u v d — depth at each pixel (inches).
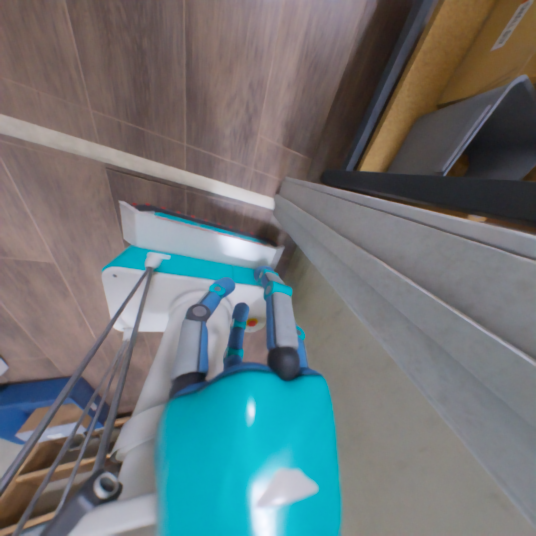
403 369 6.02
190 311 3.90
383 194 13.66
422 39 12.92
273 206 22.64
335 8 13.95
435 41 12.93
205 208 20.65
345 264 9.03
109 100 13.74
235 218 22.38
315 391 2.58
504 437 3.76
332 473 2.05
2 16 10.64
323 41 14.89
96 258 20.81
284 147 18.98
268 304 3.61
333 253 10.08
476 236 4.67
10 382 29.45
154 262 12.93
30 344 25.81
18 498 35.46
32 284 20.69
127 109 14.28
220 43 13.48
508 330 3.87
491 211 7.64
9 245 17.76
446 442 8.59
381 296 6.89
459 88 14.10
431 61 13.61
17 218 16.63
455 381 4.59
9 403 27.21
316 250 11.87
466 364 4.14
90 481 2.81
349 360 14.99
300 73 15.72
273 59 14.75
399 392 10.90
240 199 21.04
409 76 13.82
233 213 21.91
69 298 23.02
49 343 26.62
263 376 2.33
